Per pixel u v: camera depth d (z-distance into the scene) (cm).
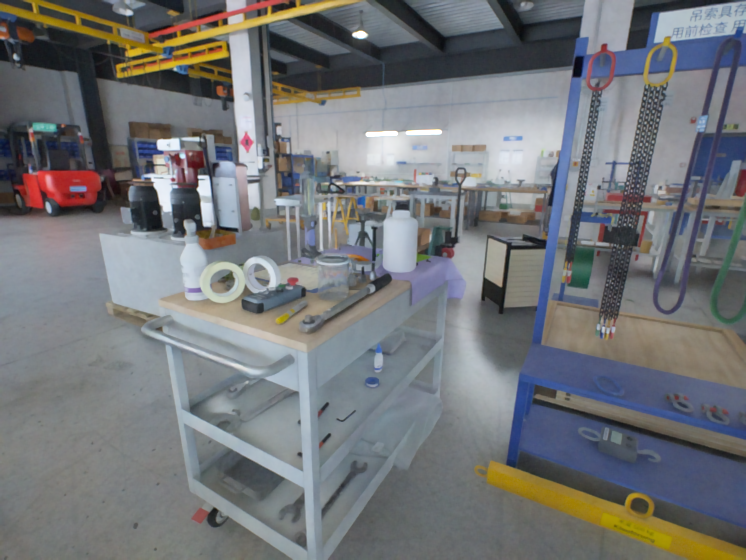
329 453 103.3
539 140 1141.0
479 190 802.9
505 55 1130.3
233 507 115.1
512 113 1159.7
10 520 132.0
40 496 141.9
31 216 898.3
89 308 328.7
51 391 207.9
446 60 1217.4
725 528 132.5
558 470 157.9
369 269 138.7
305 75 1494.5
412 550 124.1
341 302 99.4
